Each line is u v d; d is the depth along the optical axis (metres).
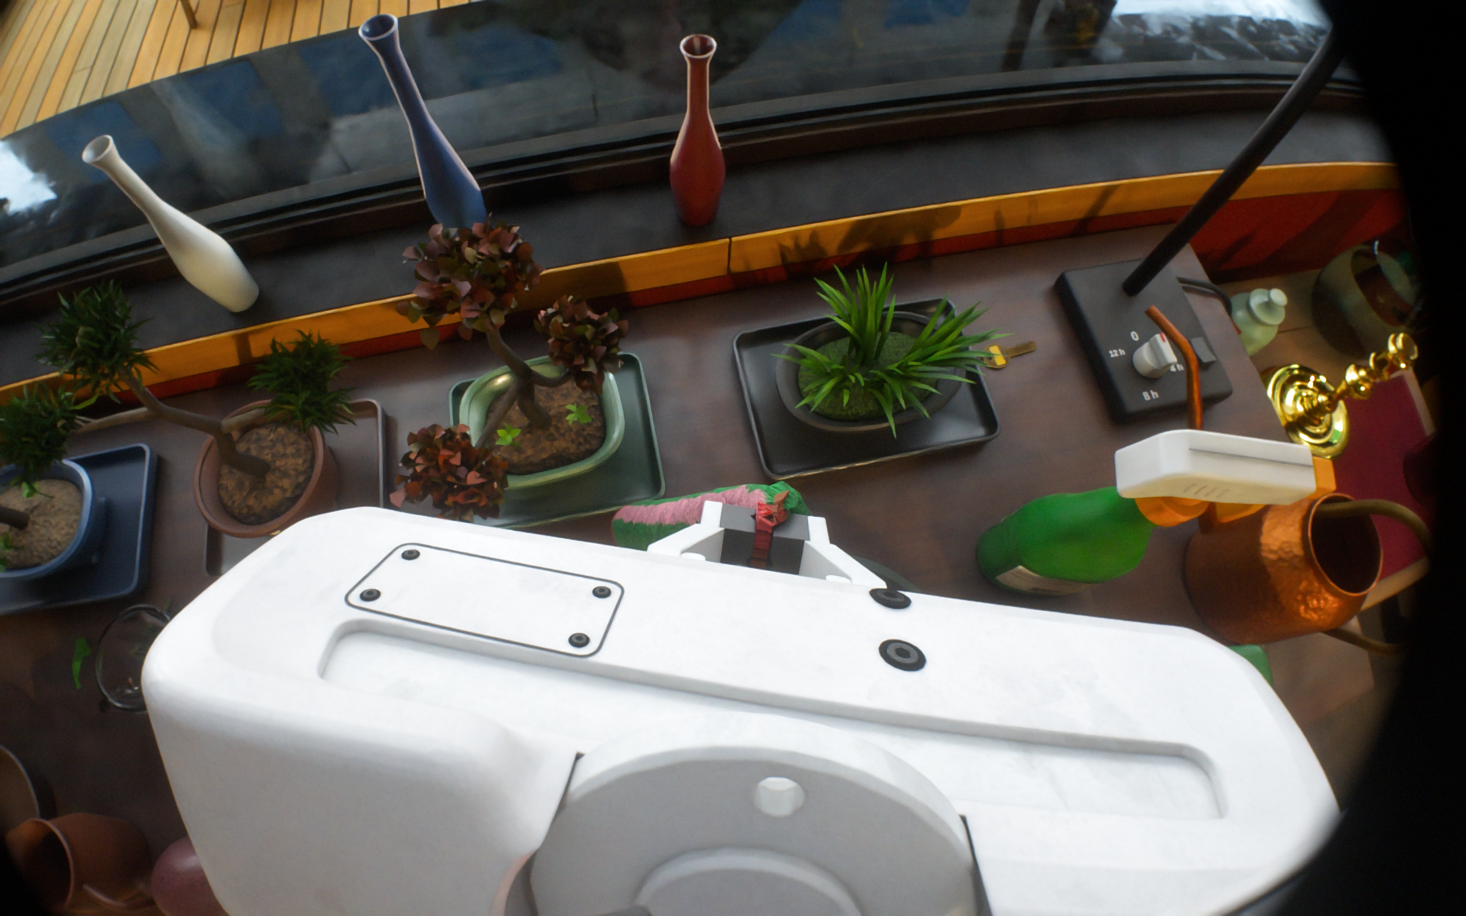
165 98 0.646
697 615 0.122
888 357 0.516
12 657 0.486
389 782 0.076
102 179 0.608
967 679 0.111
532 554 0.136
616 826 0.084
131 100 0.651
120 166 0.386
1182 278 0.564
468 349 0.576
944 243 0.581
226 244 0.484
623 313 0.583
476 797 0.075
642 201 0.546
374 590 0.119
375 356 0.578
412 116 0.403
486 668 0.108
